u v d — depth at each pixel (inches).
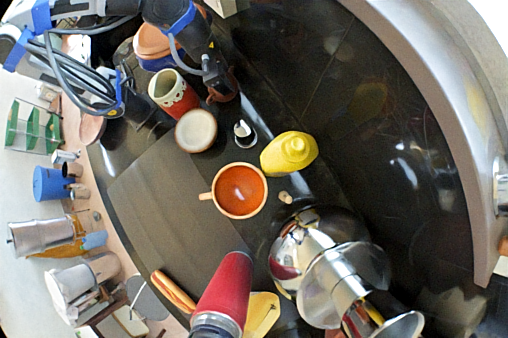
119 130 16.07
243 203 14.90
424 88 3.49
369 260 7.38
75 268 26.94
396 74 4.44
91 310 30.95
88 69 5.36
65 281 20.69
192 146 13.87
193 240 15.39
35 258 19.99
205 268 15.21
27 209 23.59
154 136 16.00
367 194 11.71
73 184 41.15
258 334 14.12
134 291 29.33
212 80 10.15
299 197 15.66
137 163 15.76
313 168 15.81
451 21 2.57
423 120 4.46
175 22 6.65
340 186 15.71
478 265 3.08
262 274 15.21
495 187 2.61
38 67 3.29
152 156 15.84
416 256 8.54
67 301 18.06
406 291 11.97
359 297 5.22
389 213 9.95
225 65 13.80
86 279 28.06
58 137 43.11
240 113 16.10
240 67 16.39
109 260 39.87
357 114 7.95
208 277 15.15
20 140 24.49
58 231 27.52
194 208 15.56
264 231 15.50
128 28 23.52
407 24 3.02
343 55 6.12
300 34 7.42
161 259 15.17
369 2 3.08
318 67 8.26
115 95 10.68
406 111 5.01
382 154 7.84
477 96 2.90
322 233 9.95
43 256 22.52
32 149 30.62
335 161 13.89
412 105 4.59
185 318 14.87
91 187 46.30
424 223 6.76
